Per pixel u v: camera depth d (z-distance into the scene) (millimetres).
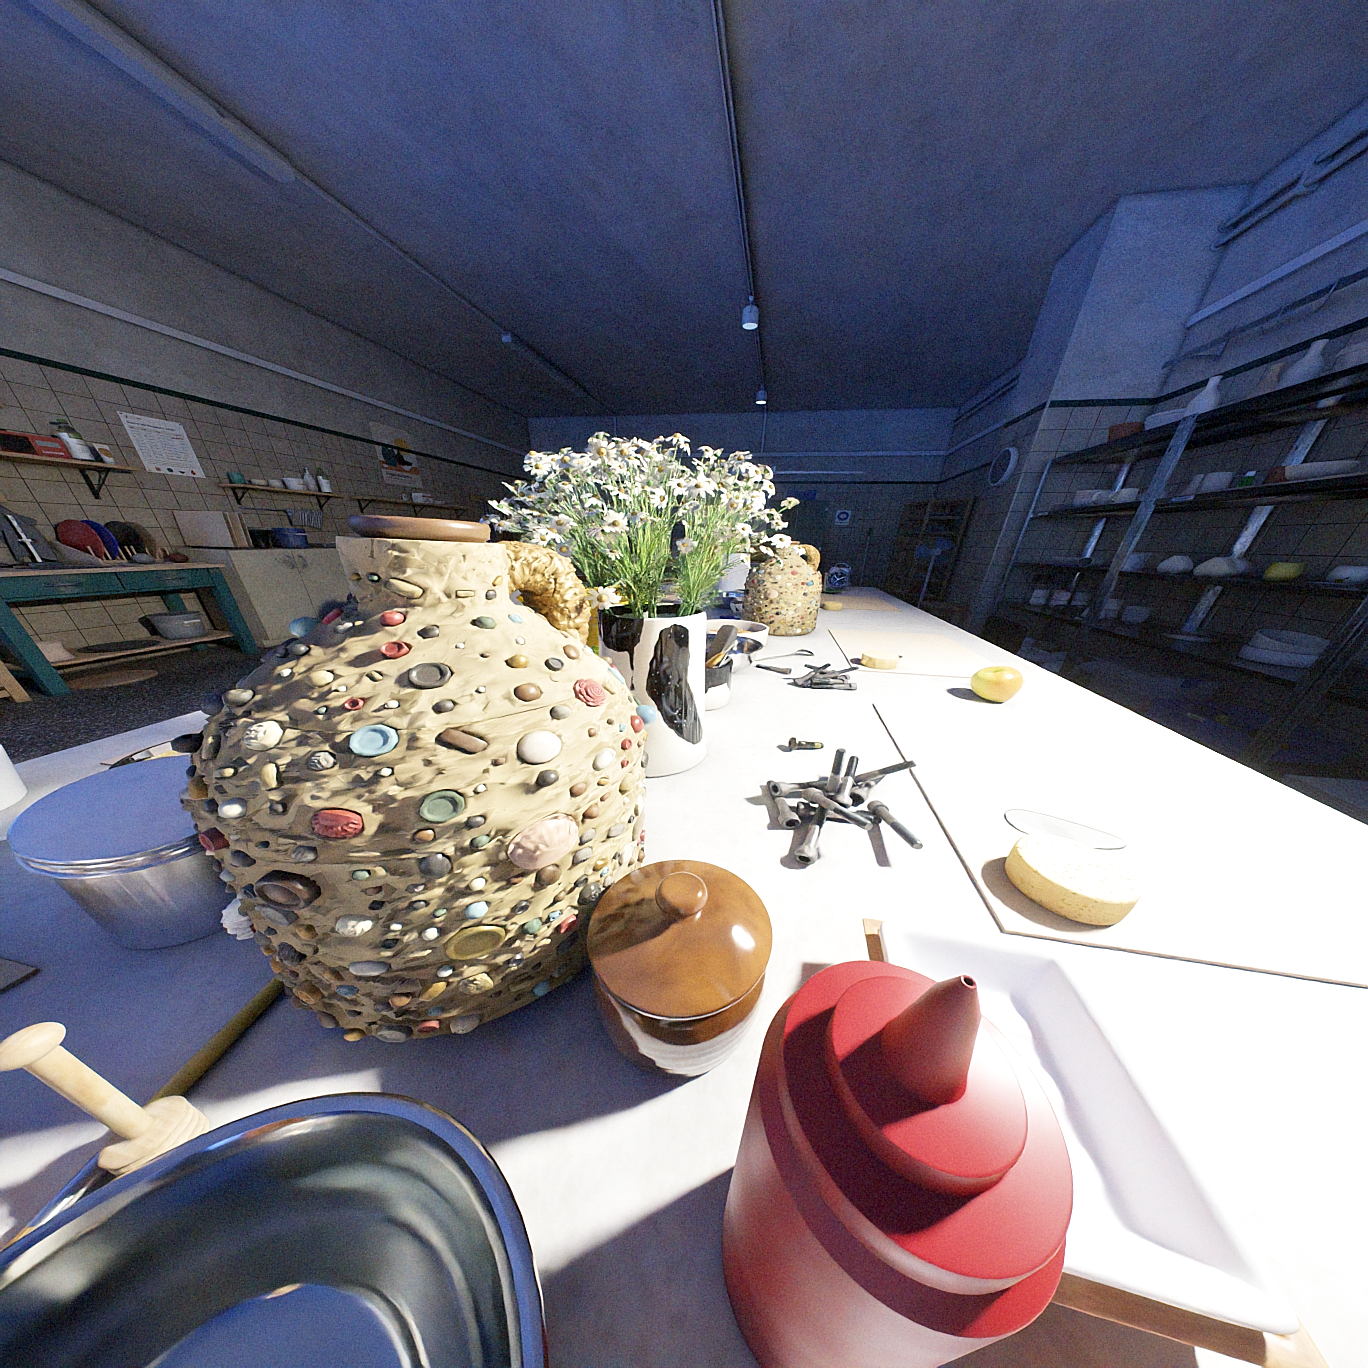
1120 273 2281
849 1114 73
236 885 164
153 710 2012
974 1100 71
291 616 3215
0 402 2168
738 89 1695
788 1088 78
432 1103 177
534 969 194
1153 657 2290
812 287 2997
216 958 234
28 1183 153
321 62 1634
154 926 231
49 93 1776
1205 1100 184
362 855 141
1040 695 685
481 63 1624
